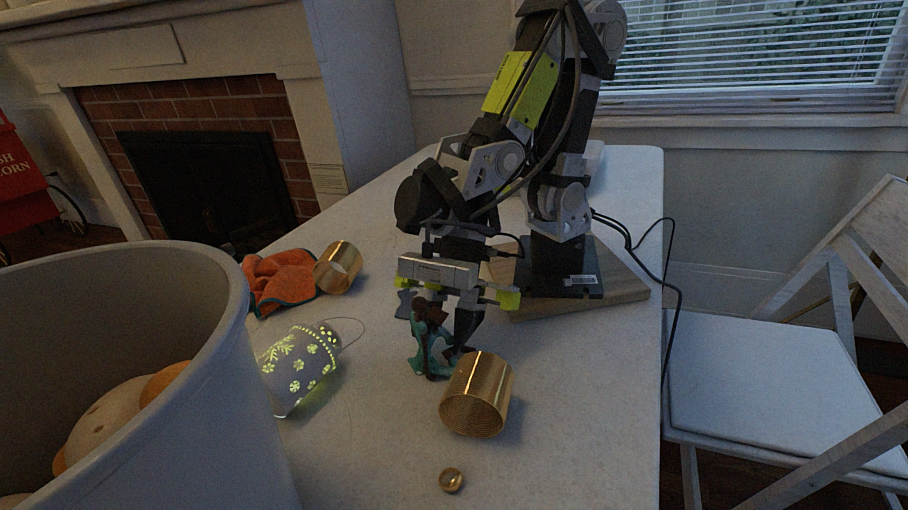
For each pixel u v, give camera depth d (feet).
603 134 4.829
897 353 4.596
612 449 1.314
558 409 1.464
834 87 3.898
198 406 0.664
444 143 1.671
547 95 1.583
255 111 4.785
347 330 1.964
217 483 0.724
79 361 1.130
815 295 4.825
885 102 3.806
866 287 2.346
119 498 0.558
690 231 5.048
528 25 1.602
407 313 2.014
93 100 5.827
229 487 0.757
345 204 3.396
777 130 4.175
